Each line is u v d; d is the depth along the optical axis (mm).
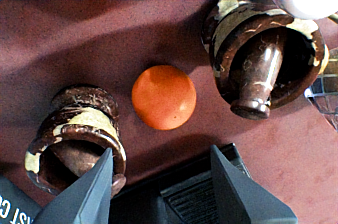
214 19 346
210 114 437
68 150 327
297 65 310
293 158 513
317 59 285
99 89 384
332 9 174
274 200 143
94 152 331
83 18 337
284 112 452
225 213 170
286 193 566
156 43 365
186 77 347
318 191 575
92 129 305
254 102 271
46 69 366
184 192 503
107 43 357
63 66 367
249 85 282
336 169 544
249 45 296
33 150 305
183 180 456
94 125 318
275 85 323
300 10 172
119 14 339
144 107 334
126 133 437
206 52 380
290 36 318
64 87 383
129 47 363
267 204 141
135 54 369
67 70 370
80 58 363
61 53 357
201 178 452
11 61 355
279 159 510
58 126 302
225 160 182
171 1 338
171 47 370
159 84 329
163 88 327
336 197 593
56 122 316
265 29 262
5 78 366
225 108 434
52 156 365
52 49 353
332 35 388
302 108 452
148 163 477
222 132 459
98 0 328
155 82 331
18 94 380
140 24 349
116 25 346
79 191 155
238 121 451
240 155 493
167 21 351
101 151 388
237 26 265
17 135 416
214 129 454
